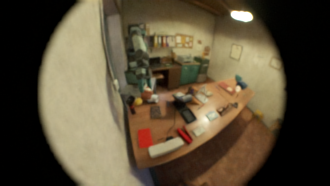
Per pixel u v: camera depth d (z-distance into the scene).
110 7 0.573
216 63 2.800
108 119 0.350
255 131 1.054
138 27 0.485
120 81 1.703
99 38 0.313
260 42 0.903
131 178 0.276
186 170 0.828
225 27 1.742
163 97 0.834
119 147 0.352
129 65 0.836
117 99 0.623
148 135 0.493
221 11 1.344
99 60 0.337
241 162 0.674
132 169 0.361
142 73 0.417
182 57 2.175
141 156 0.382
